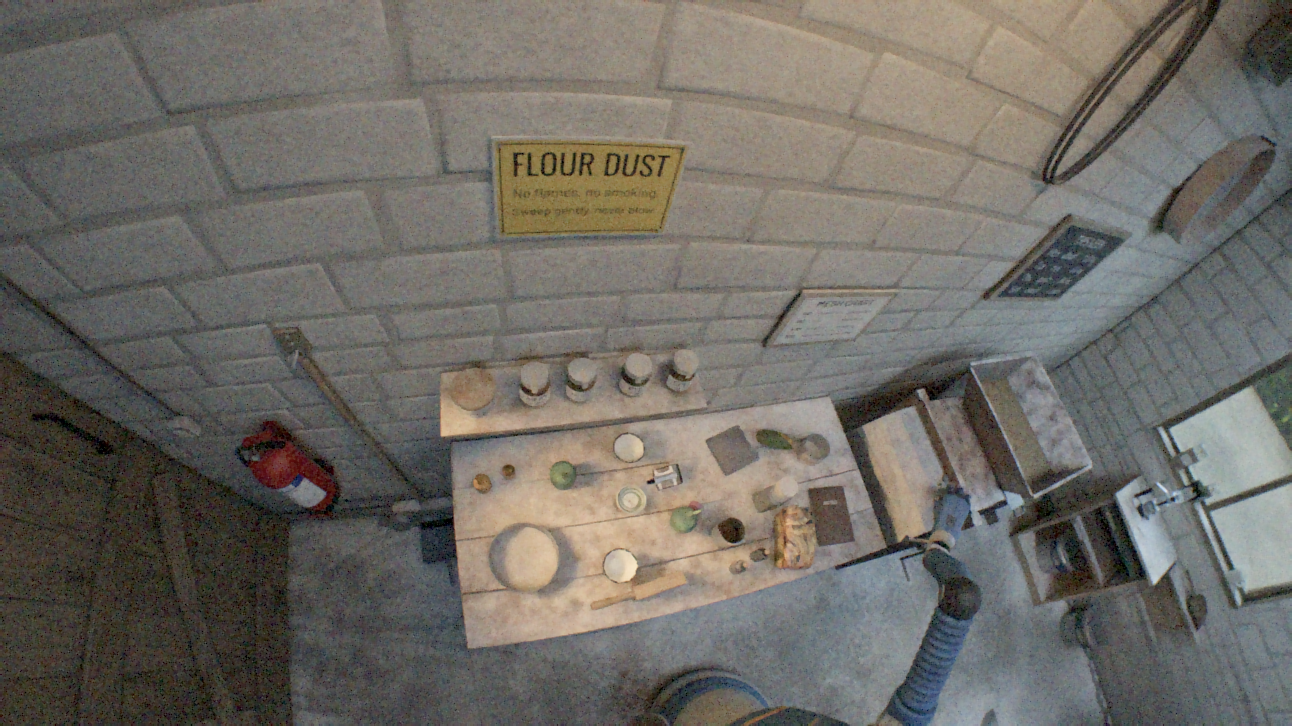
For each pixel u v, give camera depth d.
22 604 0.475
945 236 1.028
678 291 1.013
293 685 1.445
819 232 0.928
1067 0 0.490
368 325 0.849
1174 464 1.843
